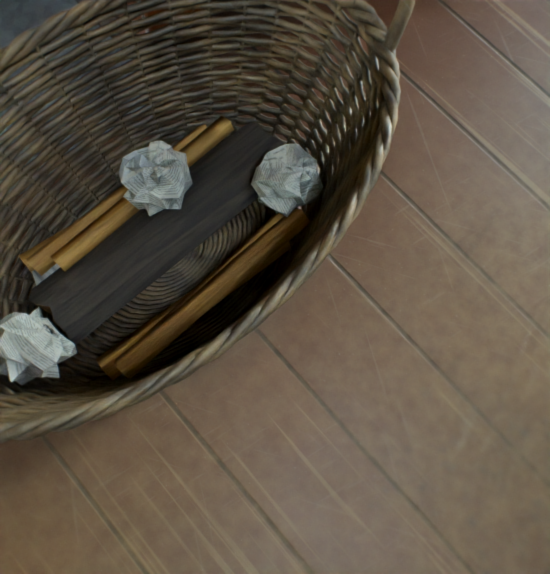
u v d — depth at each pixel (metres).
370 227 0.549
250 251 0.456
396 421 0.498
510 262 0.543
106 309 0.445
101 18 0.379
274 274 0.526
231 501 0.476
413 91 0.593
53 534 0.465
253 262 0.454
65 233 0.455
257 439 0.490
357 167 0.364
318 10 0.393
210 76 0.470
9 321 0.395
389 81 0.355
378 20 0.365
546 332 0.524
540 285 0.537
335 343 0.516
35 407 0.350
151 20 0.396
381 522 0.474
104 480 0.477
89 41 0.387
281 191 0.441
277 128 0.522
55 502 0.472
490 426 0.499
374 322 0.522
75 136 0.450
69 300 0.438
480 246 0.546
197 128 0.510
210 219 0.466
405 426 0.497
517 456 0.492
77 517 0.469
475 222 0.553
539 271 0.541
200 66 0.456
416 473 0.486
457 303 0.530
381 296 0.529
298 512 0.475
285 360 0.510
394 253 0.542
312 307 0.525
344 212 0.328
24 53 0.360
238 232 0.537
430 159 0.571
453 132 0.581
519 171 0.570
